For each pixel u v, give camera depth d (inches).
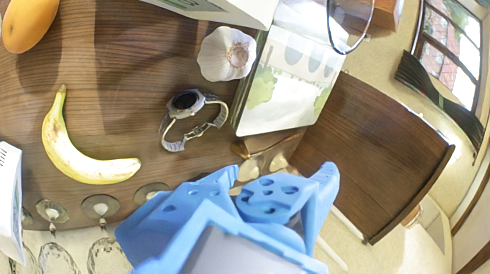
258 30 8.52
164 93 7.90
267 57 8.87
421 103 38.15
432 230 25.74
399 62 42.68
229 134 12.54
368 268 12.72
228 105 10.88
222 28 5.57
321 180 3.12
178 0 3.71
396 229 18.96
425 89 34.94
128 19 5.07
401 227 19.50
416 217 14.30
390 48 44.30
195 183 2.68
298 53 10.10
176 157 10.73
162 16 5.79
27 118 3.76
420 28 35.66
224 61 5.66
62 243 7.03
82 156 6.16
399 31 39.49
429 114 35.86
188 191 2.23
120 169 7.58
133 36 5.58
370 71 52.47
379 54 48.33
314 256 13.91
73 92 5.09
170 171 11.09
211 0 2.74
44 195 5.59
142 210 2.33
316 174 3.45
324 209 2.63
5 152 2.44
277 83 10.59
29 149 4.25
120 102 6.75
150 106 7.81
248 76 9.50
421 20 33.69
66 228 7.52
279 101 11.82
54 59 3.85
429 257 11.94
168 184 11.69
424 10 29.99
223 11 3.44
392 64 45.06
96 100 5.97
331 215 19.52
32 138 4.27
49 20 2.28
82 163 6.02
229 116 11.27
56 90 4.49
